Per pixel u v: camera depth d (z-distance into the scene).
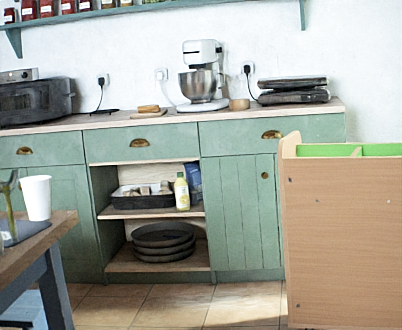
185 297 2.792
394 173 2.034
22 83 2.782
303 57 3.154
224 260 2.879
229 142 2.769
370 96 3.172
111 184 3.185
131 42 3.189
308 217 2.159
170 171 3.294
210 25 3.149
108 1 3.044
